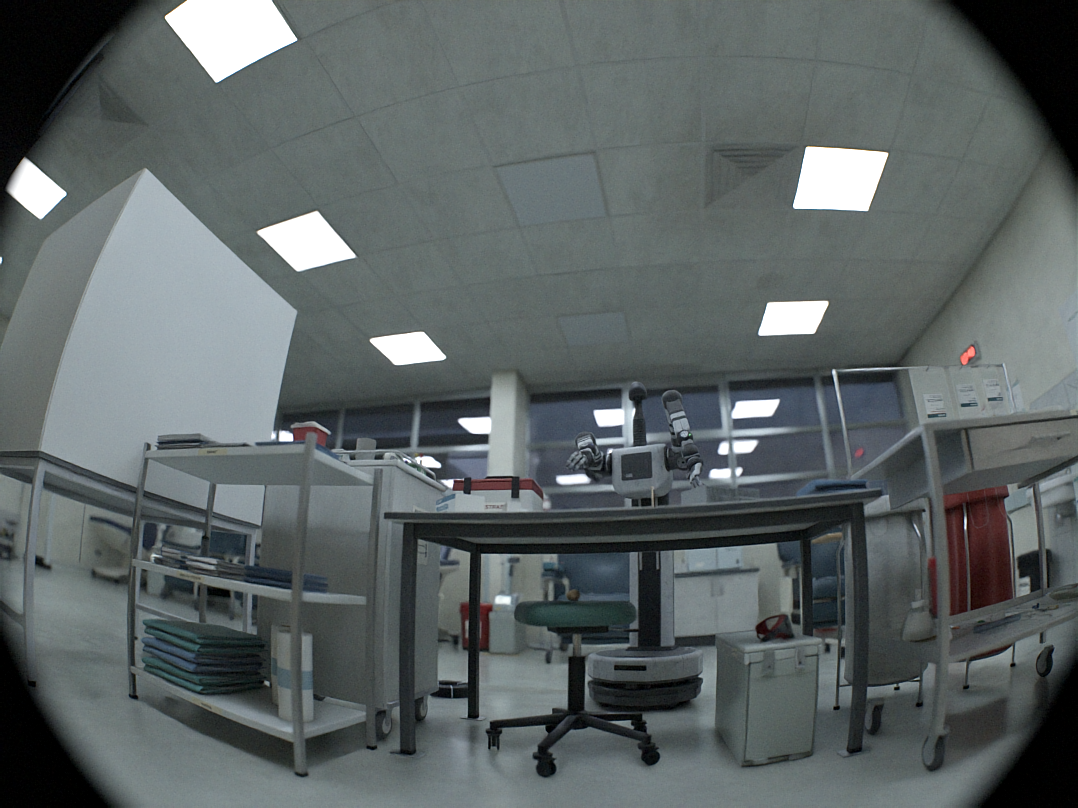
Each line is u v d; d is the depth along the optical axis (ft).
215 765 2.774
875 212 9.309
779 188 9.208
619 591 13.620
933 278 11.231
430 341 16.044
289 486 5.614
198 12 4.683
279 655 3.761
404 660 4.454
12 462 3.386
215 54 5.614
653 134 8.244
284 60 6.179
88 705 2.829
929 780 2.207
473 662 6.122
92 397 3.967
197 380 5.723
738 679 4.163
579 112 7.847
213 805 2.104
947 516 5.137
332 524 5.358
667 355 16.876
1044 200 6.403
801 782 2.965
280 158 8.373
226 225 10.048
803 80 6.517
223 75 6.095
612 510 4.390
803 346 15.791
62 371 3.531
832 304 13.214
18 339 4.108
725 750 4.179
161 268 4.952
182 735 3.151
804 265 11.634
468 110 7.768
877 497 3.885
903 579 4.688
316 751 3.782
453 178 9.440
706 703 6.448
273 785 2.754
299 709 3.284
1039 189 6.464
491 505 6.143
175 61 5.470
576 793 3.370
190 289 5.520
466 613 14.115
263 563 5.356
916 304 12.597
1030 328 8.044
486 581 15.897
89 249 4.091
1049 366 7.425
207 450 4.253
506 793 3.353
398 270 12.436
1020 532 8.622
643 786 3.451
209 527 5.413
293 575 3.641
